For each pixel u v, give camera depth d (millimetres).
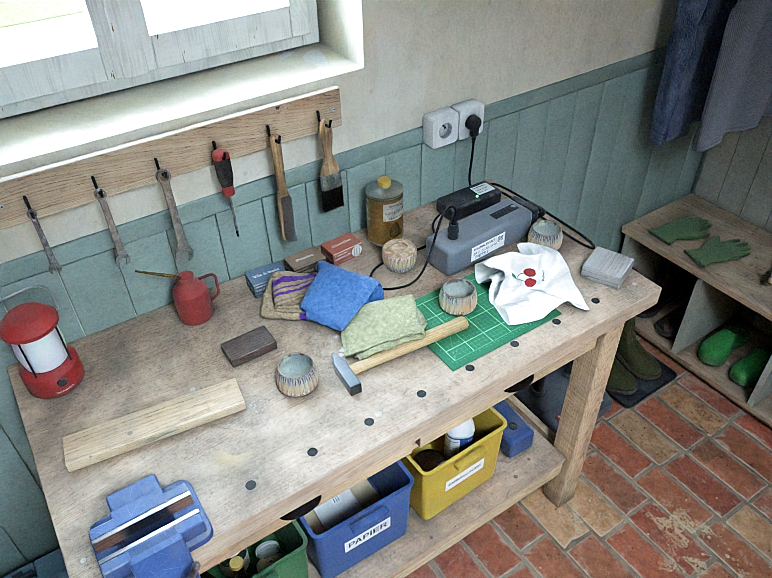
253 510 1081
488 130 1780
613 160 2190
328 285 1423
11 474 1504
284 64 1493
